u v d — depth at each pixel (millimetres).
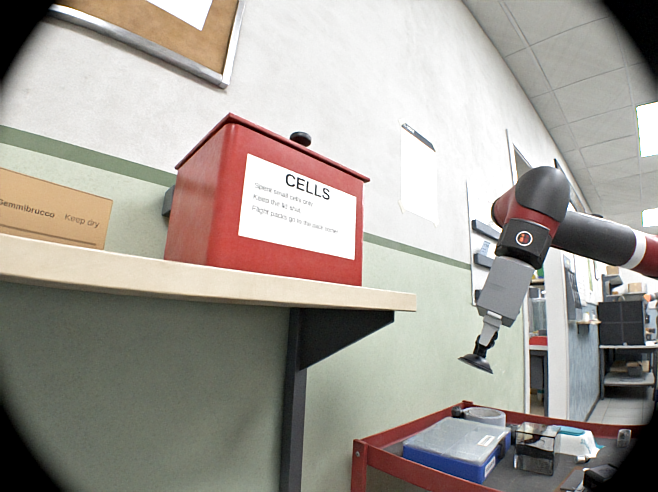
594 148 3088
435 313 989
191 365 482
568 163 3470
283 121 670
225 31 584
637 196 4146
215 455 484
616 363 5178
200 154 378
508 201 577
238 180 324
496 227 1445
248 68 625
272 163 355
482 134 1509
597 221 609
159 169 487
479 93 1581
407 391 844
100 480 368
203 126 546
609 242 593
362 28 926
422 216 1007
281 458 553
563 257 2552
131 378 422
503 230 529
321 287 329
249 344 554
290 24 721
